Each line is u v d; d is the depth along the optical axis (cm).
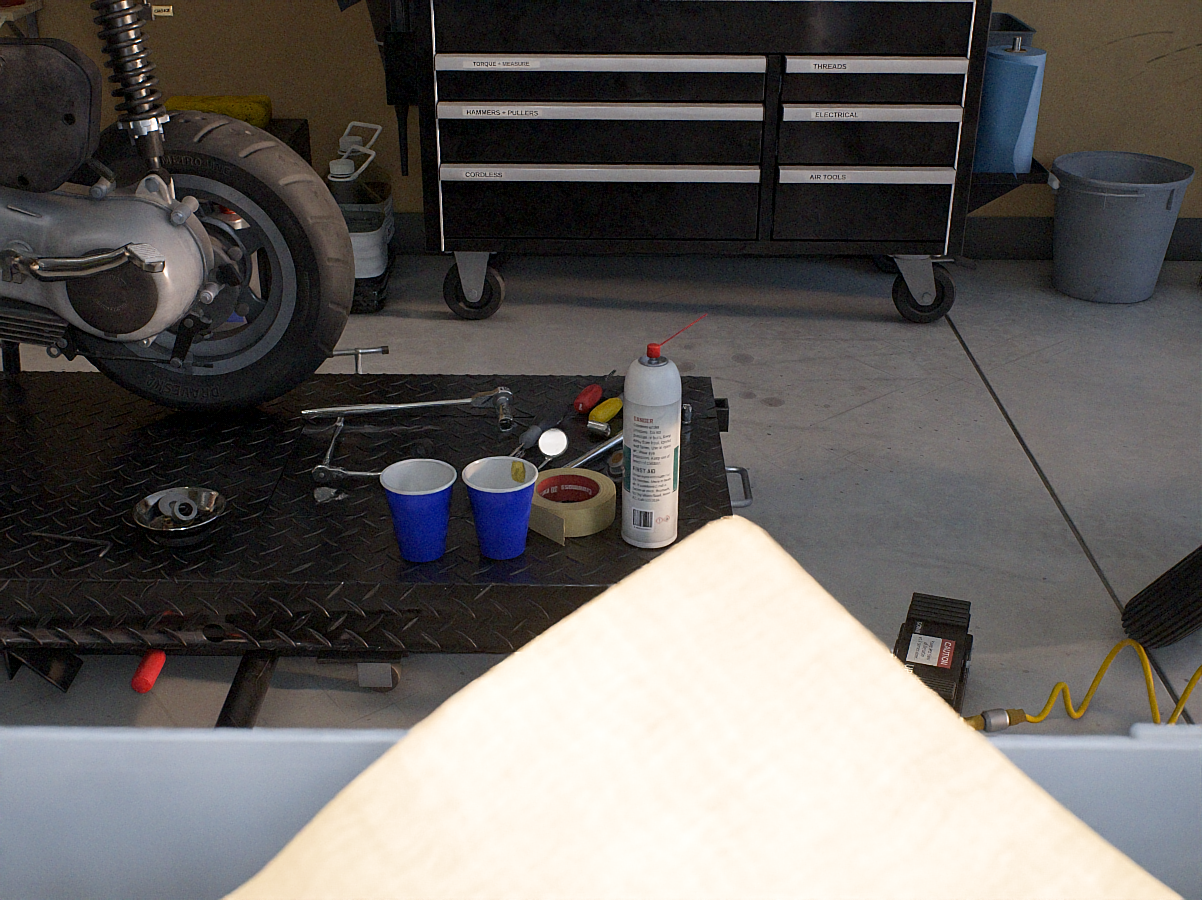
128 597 163.0
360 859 23.4
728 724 24.0
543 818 23.2
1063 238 301.3
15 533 171.7
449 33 259.4
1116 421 247.4
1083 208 293.7
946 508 218.5
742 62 258.2
